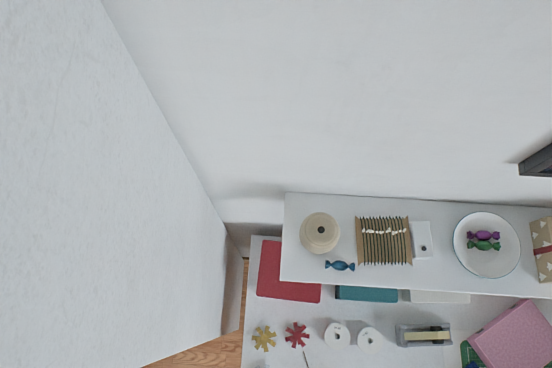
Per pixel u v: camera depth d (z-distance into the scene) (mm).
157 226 545
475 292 832
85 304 351
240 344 1912
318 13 366
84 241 343
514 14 352
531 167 624
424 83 461
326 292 1247
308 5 358
